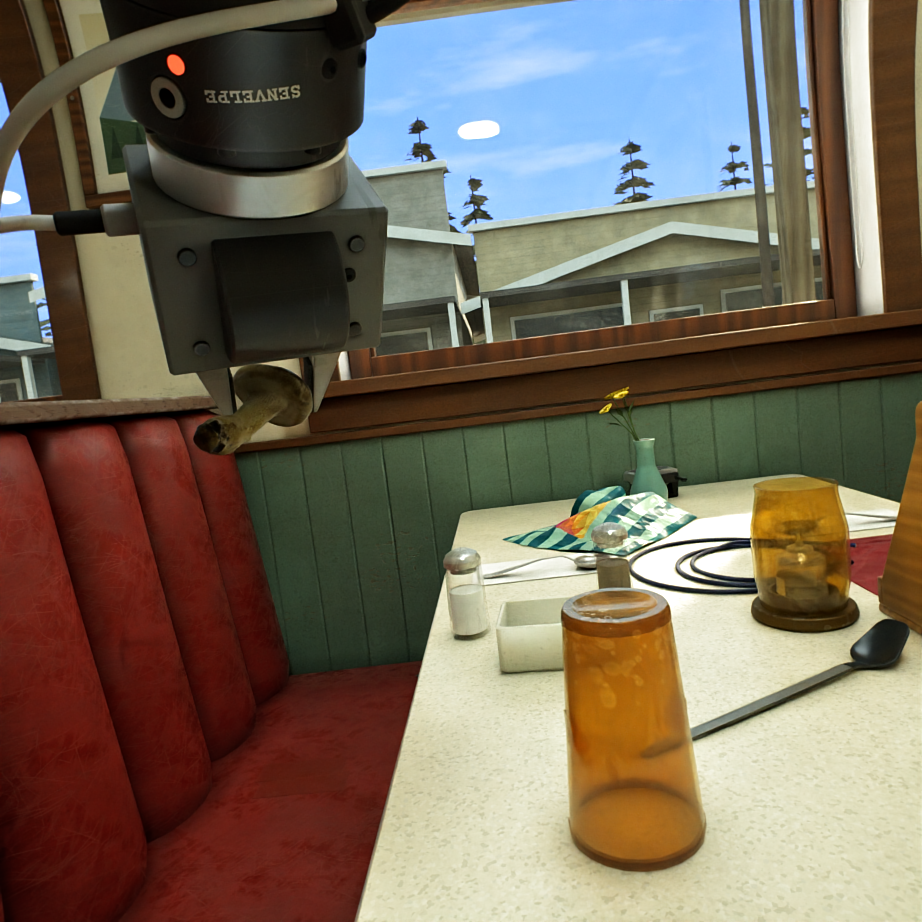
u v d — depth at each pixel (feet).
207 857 2.778
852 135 4.742
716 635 2.061
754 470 4.748
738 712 1.571
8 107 4.543
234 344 0.777
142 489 3.442
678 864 1.129
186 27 0.568
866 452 4.723
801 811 1.221
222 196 0.725
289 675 4.956
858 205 4.668
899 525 1.925
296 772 3.368
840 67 4.794
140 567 3.102
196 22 0.569
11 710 2.263
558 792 1.373
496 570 3.045
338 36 0.638
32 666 2.341
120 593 2.958
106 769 2.552
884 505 3.405
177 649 3.275
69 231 0.756
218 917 2.435
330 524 4.836
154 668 3.044
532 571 2.960
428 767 1.524
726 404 4.704
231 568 4.182
